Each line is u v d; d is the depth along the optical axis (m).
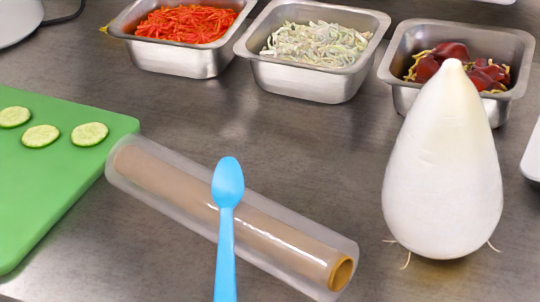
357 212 0.937
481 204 0.797
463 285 0.845
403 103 1.042
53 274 0.893
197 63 1.135
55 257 0.912
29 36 1.282
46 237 0.937
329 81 1.063
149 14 1.211
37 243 0.931
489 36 1.094
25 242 0.911
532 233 0.895
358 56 1.110
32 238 0.918
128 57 1.217
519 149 1.003
